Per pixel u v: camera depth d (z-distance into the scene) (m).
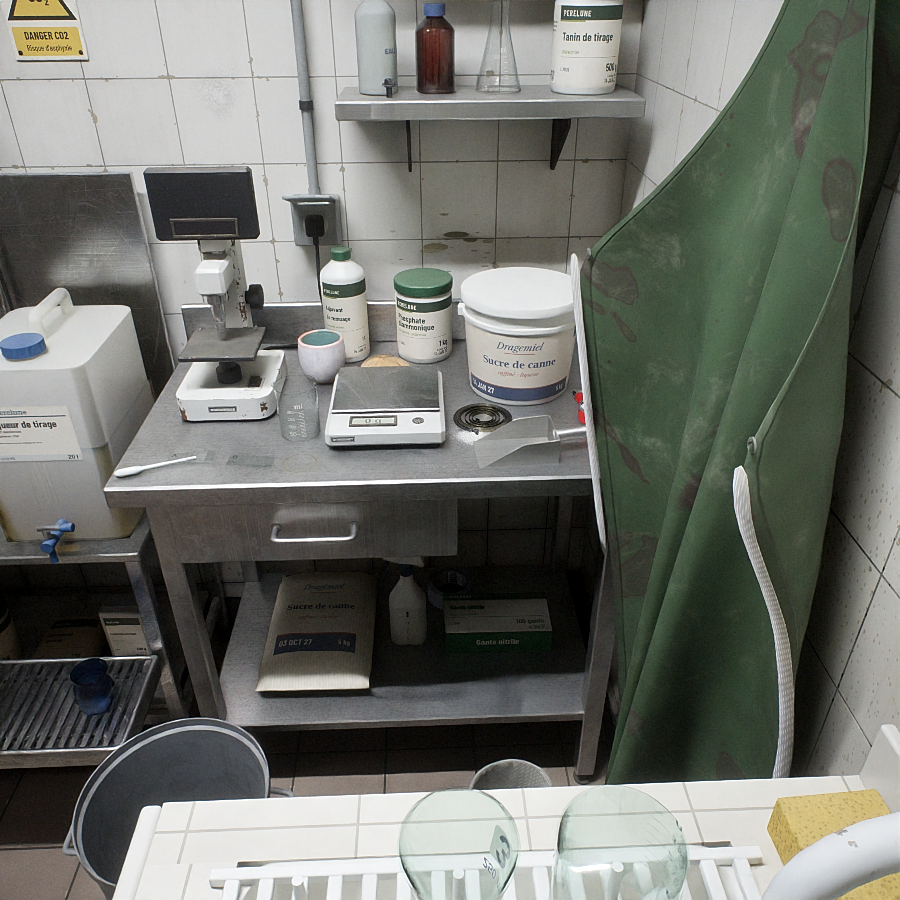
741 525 0.641
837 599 0.777
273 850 0.659
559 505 1.842
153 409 1.411
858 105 0.593
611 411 1.066
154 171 1.224
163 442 1.311
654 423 1.046
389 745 1.801
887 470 0.687
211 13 1.359
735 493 0.628
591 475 1.220
